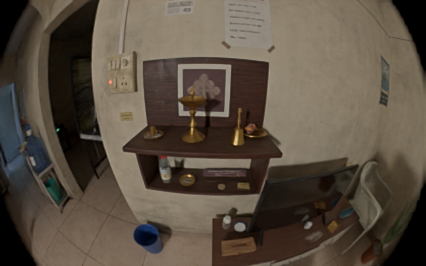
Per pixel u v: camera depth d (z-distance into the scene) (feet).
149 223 3.197
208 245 3.095
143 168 1.710
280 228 2.198
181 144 1.487
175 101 1.887
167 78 1.771
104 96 1.889
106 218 3.274
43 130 2.226
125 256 2.216
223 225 2.340
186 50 1.667
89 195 3.953
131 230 3.172
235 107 1.903
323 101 1.843
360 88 1.657
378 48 1.109
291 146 2.158
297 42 1.539
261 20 1.465
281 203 1.739
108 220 3.229
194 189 1.851
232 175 2.136
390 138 1.632
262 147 1.451
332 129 2.024
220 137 1.683
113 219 3.347
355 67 1.516
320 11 1.239
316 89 1.780
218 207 2.733
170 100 1.882
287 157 2.240
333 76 1.664
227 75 1.747
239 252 1.702
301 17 1.363
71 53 6.282
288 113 1.949
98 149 7.602
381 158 2.021
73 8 1.239
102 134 2.156
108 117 2.028
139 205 2.865
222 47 1.647
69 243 1.505
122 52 1.608
